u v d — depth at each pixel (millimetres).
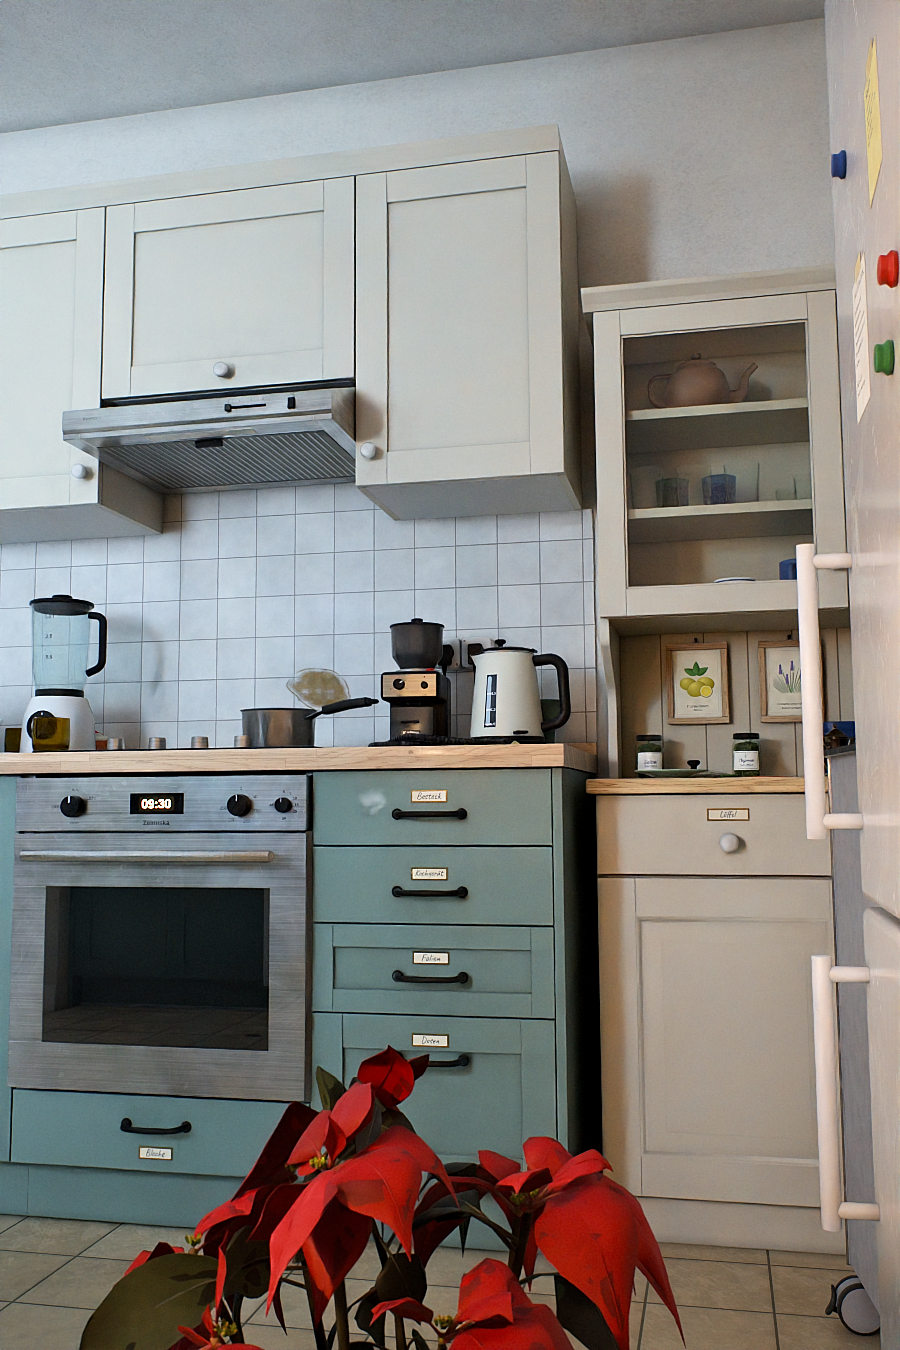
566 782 2191
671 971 2202
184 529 2987
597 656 2740
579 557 2764
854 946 1768
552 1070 2082
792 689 2609
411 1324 1843
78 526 2909
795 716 2597
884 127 1043
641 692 2693
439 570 2834
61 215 2782
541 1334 688
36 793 2325
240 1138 2190
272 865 2206
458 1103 2119
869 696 1261
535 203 2534
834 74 1407
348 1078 2166
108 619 3008
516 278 2535
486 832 2149
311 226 2650
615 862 2242
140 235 2741
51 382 2752
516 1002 2107
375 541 2876
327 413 2421
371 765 2185
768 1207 2143
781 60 2788
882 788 1183
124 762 2291
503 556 2804
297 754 2218
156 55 2899
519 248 2540
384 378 2568
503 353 2525
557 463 2467
